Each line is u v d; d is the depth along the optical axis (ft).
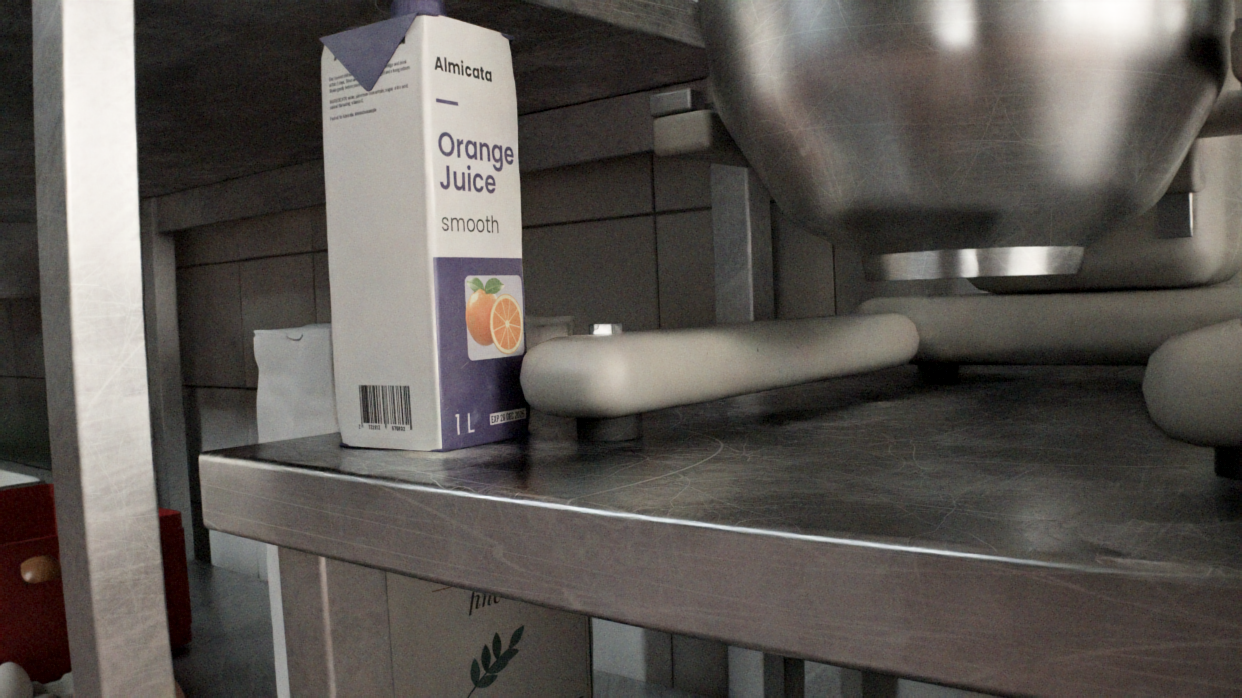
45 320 1.666
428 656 2.635
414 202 1.550
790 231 3.240
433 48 1.543
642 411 1.583
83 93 1.607
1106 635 0.779
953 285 2.906
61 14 1.580
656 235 3.590
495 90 1.663
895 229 1.449
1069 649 0.798
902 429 1.588
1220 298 1.903
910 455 1.338
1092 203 1.350
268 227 5.127
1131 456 1.229
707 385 1.672
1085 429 1.478
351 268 1.628
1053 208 1.348
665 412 1.985
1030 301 2.155
